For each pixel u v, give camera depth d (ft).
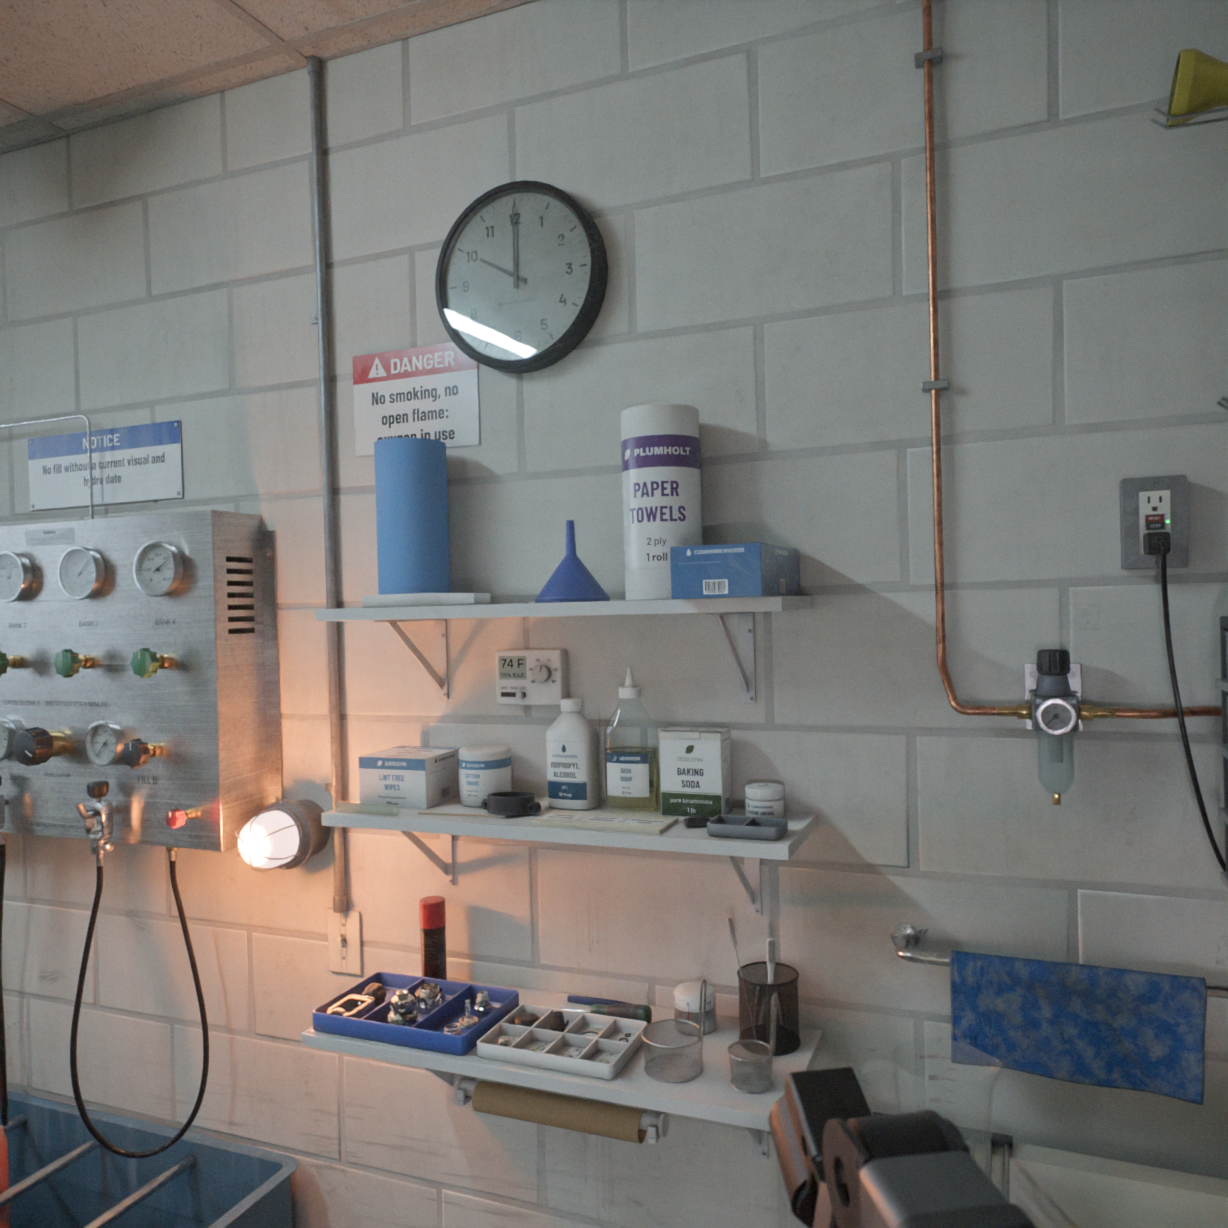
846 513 4.575
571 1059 4.275
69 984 6.592
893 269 4.475
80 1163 6.370
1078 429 4.198
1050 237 4.220
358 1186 5.717
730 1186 4.853
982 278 4.326
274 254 5.819
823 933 4.655
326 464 5.625
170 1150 6.070
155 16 5.208
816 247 4.604
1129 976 3.912
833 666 4.608
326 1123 5.796
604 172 5.005
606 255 5.000
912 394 4.451
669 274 4.883
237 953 6.037
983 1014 4.103
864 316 4.527
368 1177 5.689
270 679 5.871
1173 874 4.092
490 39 5.244
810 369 4.626
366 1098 5.684
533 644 5.211
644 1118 4.494
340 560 5.682
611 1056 4.410
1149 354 4.087
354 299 5.612
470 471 5.343
